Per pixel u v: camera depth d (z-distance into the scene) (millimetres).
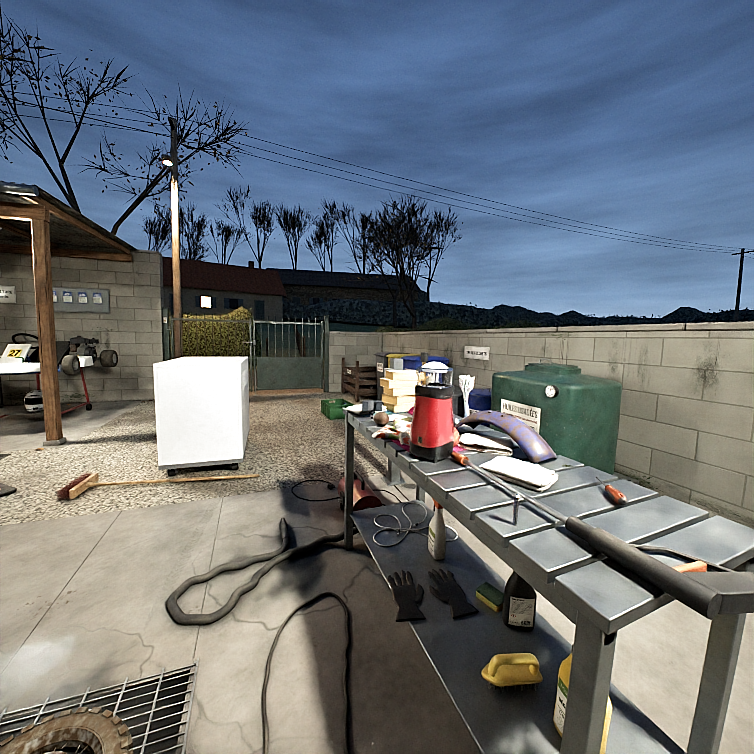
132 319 5409
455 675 878
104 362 4738
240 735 888
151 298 5482
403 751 862
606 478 864
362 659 1127
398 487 2491
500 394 2691
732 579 447
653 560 477
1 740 847
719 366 1923
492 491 782
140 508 2087
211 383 2535
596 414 2188
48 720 844
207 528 1893
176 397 2463
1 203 2903
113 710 932
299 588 1452
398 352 5855
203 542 1761
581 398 2131
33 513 1974
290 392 6745
